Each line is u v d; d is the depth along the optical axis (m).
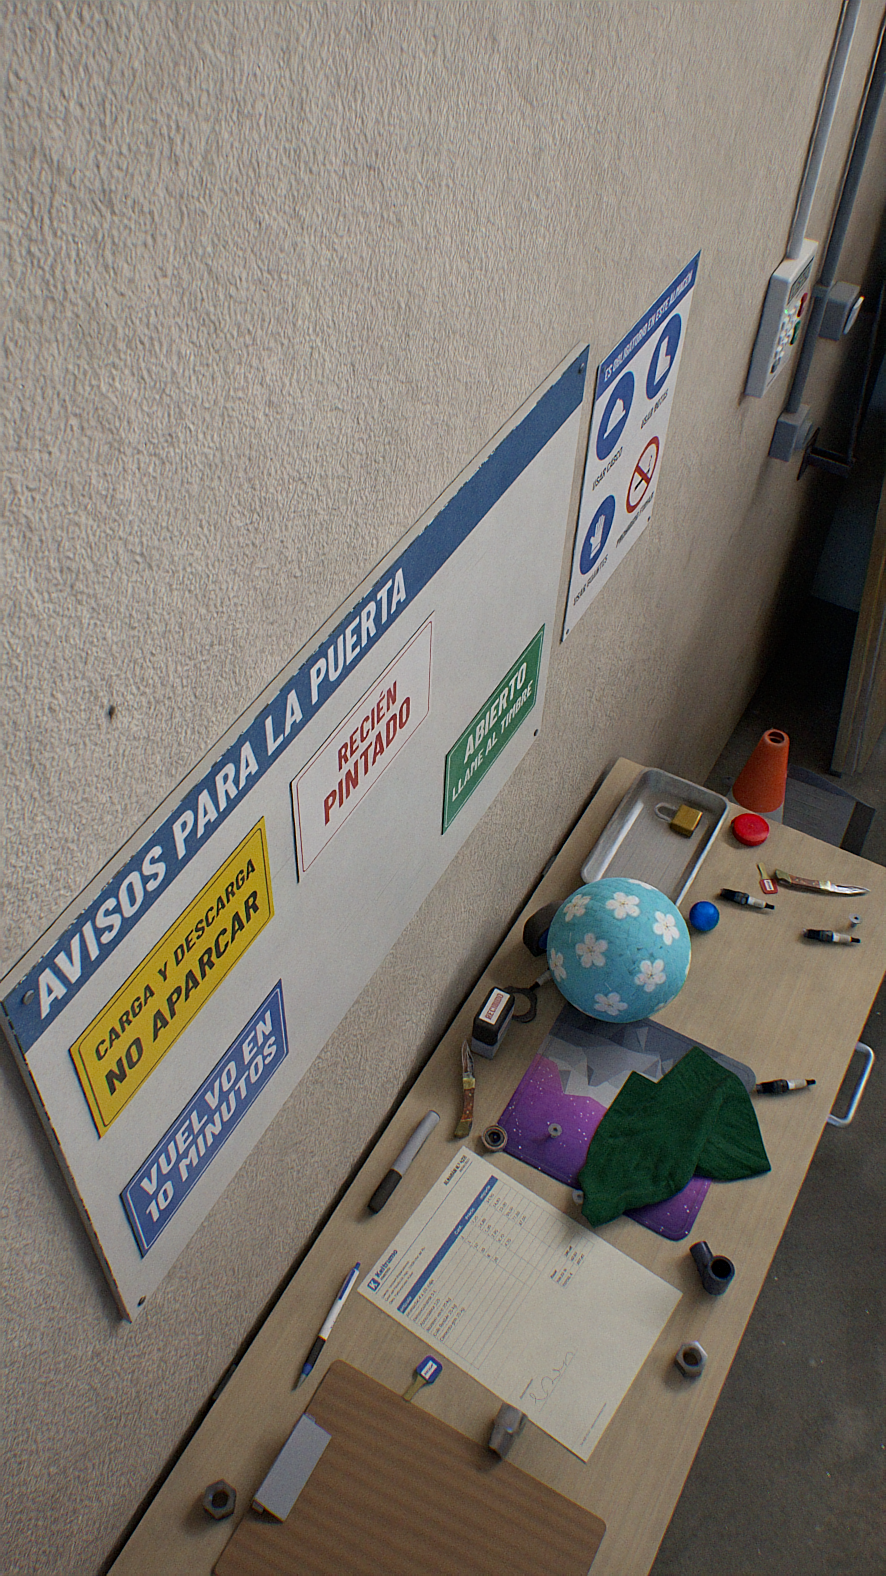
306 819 1.011
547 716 1.590
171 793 0.827
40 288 0.557
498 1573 1.312
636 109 1.081
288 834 0.995
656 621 1.941
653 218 1.225
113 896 0.793
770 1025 1.725
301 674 0.906
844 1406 2.255
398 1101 1.676
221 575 0.781
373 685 1.026
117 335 0.613
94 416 0.621
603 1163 1.585
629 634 1.815
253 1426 1.398
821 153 1.651
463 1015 1.724
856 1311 2.359
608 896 1.638
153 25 0.556
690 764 2.832
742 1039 1.710
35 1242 0.906
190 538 0.735
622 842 1.909
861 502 3.335
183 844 0.848
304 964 1.137
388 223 0.795
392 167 0.774
